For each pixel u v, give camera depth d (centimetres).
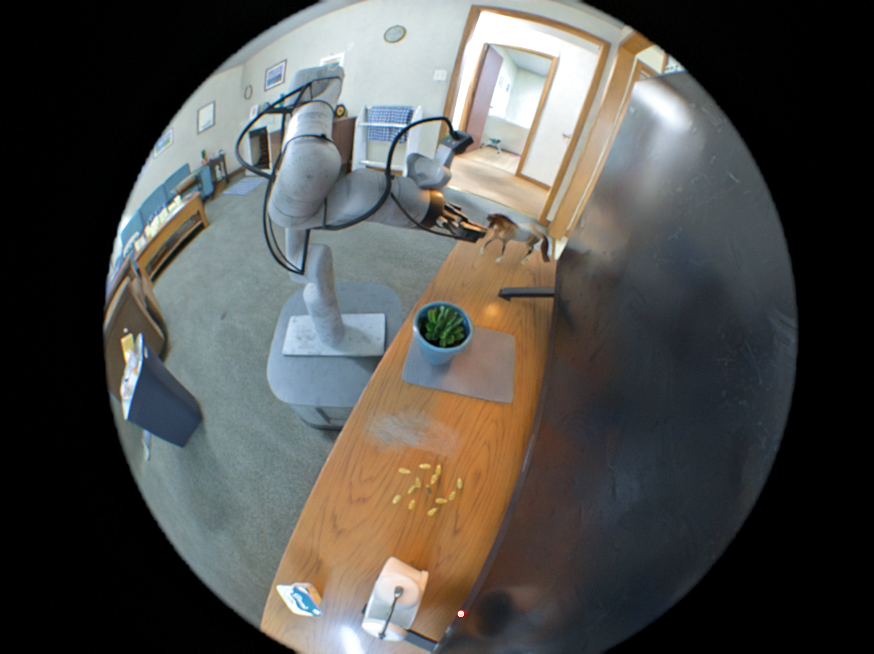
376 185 24.1
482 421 41.4
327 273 51.4
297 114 17.3
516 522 21.6
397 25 72.1
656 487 7.9
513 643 5.7
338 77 19.9
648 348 14.6
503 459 37.9
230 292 106.5
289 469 69.5
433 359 42.9
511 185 258.3
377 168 217.0
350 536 25.7
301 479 68.9
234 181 210.6
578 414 22.3
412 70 120.4
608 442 15.2
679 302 11.7
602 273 28.3
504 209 209.4
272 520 53.7
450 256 64.2
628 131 22.4
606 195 31.9
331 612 14.4
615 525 9.1
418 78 127.4
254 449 68.3
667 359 11.9
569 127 202.2
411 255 146.8
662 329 13.3
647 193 17.9
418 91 139.4
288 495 63.1
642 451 10.9
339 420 79.2
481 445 38.9
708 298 8.4
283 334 70.1
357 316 78.7
